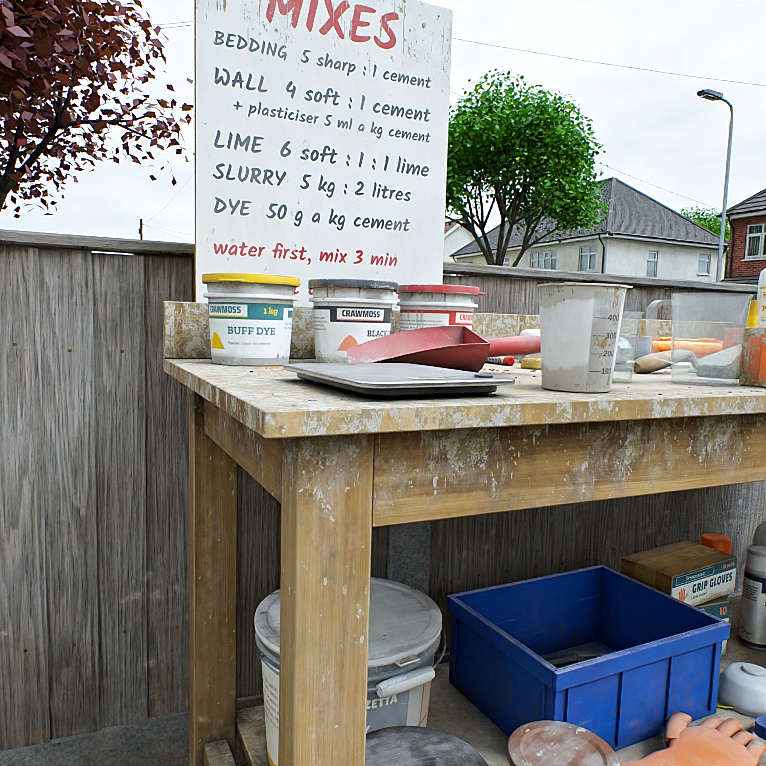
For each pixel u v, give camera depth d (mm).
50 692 1162
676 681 1098
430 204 1211
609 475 682
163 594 1227
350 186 1140
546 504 650
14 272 1066
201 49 1013
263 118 1064
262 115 1063
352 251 1155
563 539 1637
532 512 1587
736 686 1173
